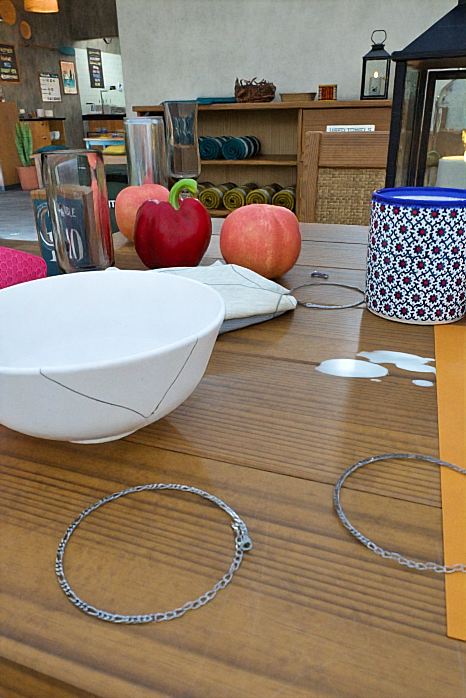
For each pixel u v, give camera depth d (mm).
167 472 264
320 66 3103
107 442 289
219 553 215
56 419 240
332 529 226
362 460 266
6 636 182
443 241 402
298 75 3161
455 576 201
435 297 420
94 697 167
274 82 3221
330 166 1107
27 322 334
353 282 546
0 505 244
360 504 240
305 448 280
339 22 2986
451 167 530
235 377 356
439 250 405
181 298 338
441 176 544
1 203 6119
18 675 179
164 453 278
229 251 532
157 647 177
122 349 349
